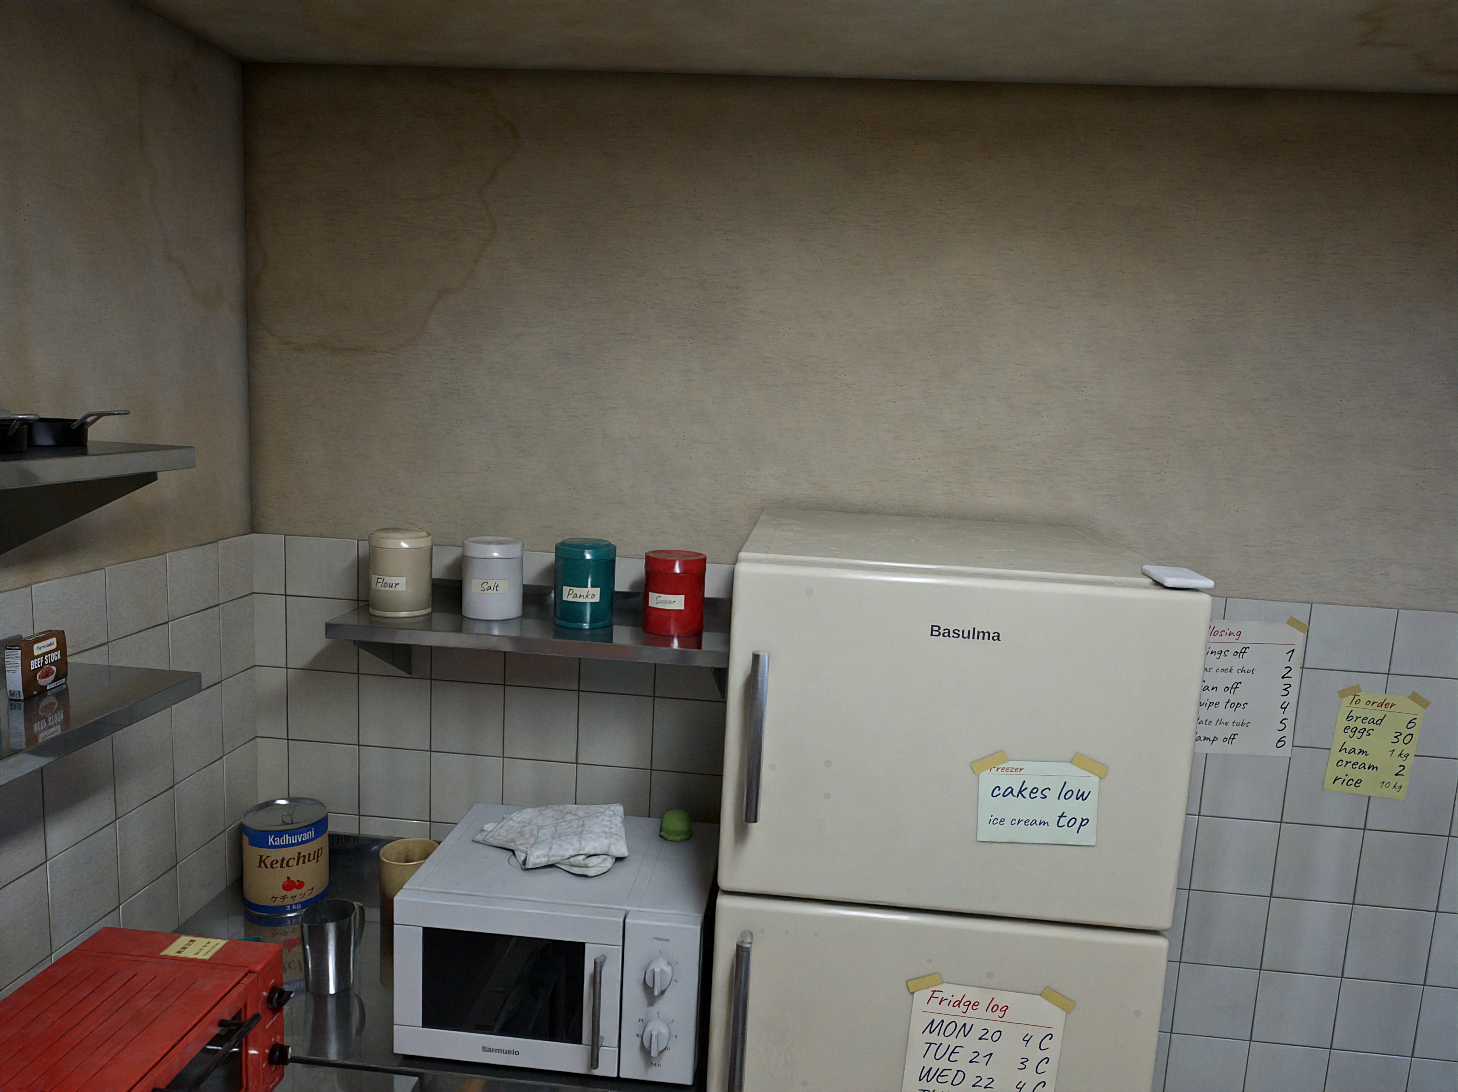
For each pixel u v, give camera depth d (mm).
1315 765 1921
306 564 2046
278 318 1981
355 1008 1665
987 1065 1365
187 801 1888
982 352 1869
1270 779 1932
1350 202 1776
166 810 1828
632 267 1904
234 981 1347
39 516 1384
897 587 1283
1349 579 1869
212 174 1847
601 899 1521
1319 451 1841
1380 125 1753
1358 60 1600
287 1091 1465
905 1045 1374
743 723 1328
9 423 1206
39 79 1438
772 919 1365
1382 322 1799
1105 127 1794
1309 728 1912
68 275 1516
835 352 1893
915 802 1323
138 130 1646
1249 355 1828
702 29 1615
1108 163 1802
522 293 1930
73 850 1599
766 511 1849
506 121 1886
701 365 1919
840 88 1825
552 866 1616
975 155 1820
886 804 1327
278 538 2043
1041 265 1838
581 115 1872
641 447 1953
